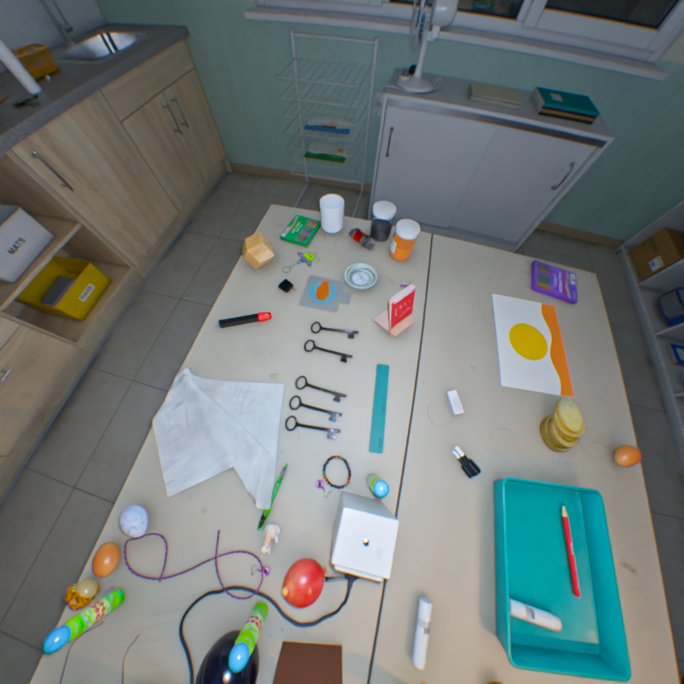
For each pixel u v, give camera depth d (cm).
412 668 37.6
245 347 61.3
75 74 97.7
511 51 110.2
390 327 59.5
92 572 41.7
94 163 108.3
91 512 105.2
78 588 38.5
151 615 39.6
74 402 125.6
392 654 38.4
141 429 121.2
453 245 77.4
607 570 40.2
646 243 160.9
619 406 56.9
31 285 124.1
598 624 39.2
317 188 202.0
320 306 66.6
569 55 100.8
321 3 112.2
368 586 42.4
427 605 39.5
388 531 33.9
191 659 37.4
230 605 40.7
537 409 56.3
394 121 122.3
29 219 96.5
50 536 100.5
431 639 39.2
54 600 91.4
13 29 99.5
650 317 147.9
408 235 64.4
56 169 95.4
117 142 115.3
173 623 39.3
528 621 40.0
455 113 112.2
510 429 54.4
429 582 42.7
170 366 135.6
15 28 99.9
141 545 43.8
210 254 169.8
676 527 106.2
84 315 127.5
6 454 99.7
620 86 109.5
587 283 72.9
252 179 206.4
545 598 41.3
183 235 177.5
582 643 38.6
